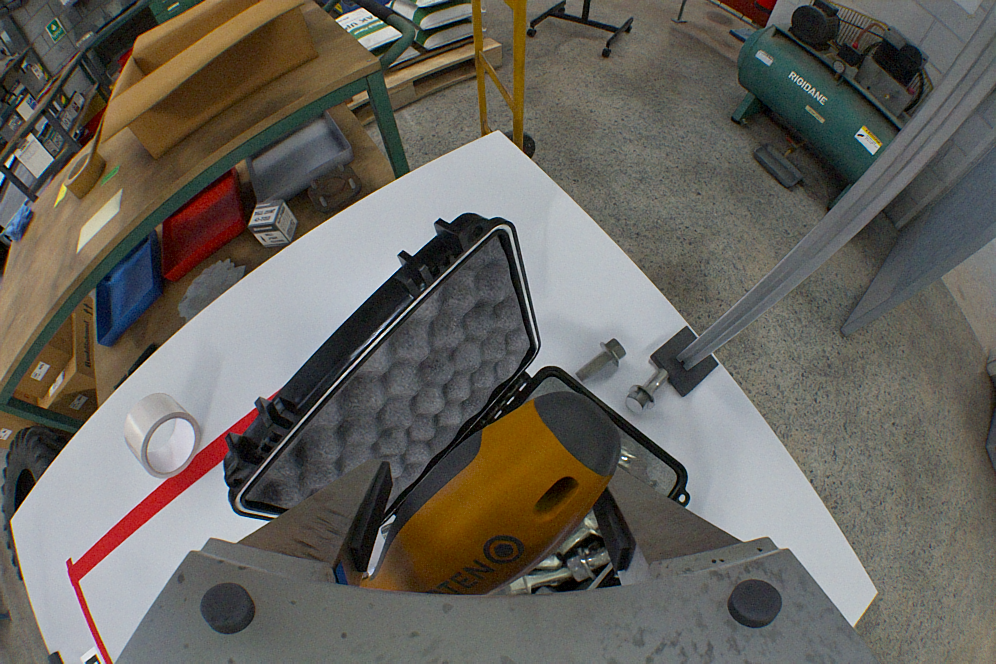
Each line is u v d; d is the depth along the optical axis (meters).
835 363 1.265
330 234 0.479
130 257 0.783
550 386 0.346
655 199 1.513
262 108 0.458
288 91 0.472
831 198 1.619
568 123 1.675
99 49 1.478
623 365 0.424
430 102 1.723
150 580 0.278
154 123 0.379
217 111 0.456
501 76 1.822
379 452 0.240
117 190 0.407
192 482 0.342
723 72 2.004
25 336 0.292
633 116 1.724
